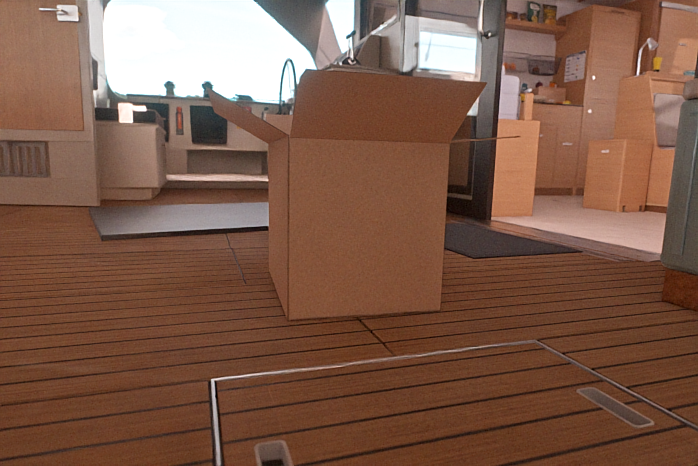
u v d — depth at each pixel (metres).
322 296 0.820
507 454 0.457
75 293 0.950
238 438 0.473
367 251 0.828
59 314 0.822
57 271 1.127
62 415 0.503
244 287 1.025
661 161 2.991
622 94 3.250
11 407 0.516
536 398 0.570
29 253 1.322
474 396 0.571
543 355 0.700
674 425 0.517
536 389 0.593
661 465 0.446
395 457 0.449
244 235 1.731
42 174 2.534
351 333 0.765
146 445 0.454
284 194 0.820
